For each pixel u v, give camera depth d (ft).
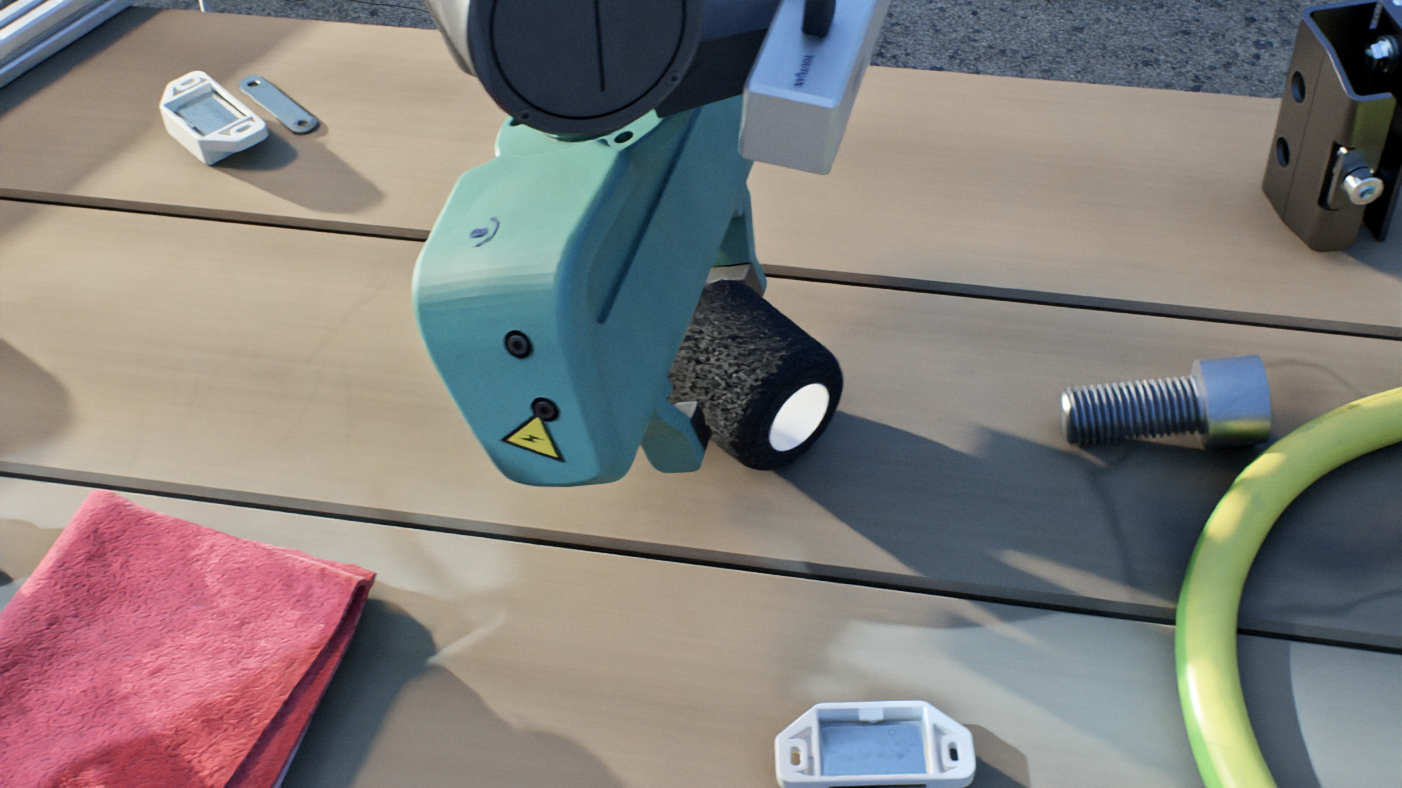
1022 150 2.294
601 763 1.662
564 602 1.798
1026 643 1.743
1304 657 1.720
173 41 2.538
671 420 1.751
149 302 2.143
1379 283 2.093
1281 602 1.768
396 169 2.310
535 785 1.648
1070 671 1.718
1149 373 2.000
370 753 1.679
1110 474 1.895
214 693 1.662
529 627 1.777
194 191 2.292
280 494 1.915
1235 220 2.182
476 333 1.519
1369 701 1.682
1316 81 2.023
